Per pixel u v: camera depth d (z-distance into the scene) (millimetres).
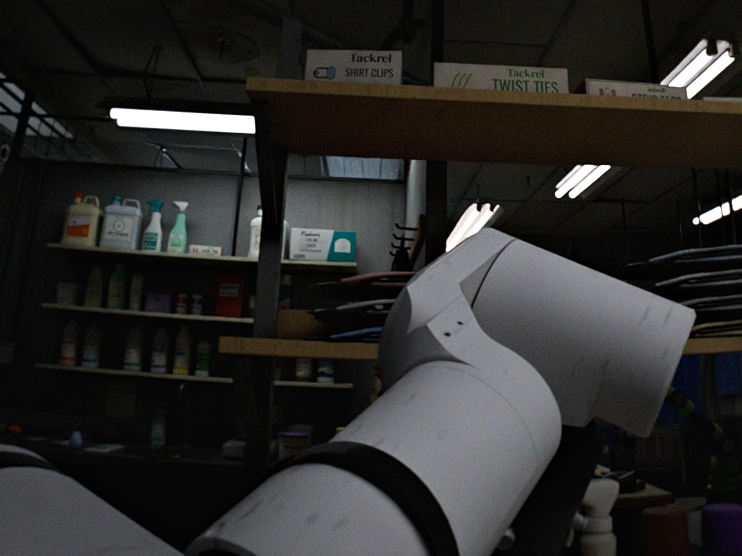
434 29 2568
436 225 2258
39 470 138
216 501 2446
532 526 291
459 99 812
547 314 298
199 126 3134
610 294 302
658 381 272
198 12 2907
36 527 113
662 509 811
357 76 876
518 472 209
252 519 156
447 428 203
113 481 2430
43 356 3036
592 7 2897
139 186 3455
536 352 296
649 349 278
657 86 957
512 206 6302
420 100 809
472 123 883
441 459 191
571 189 4767
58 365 2886
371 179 3649
